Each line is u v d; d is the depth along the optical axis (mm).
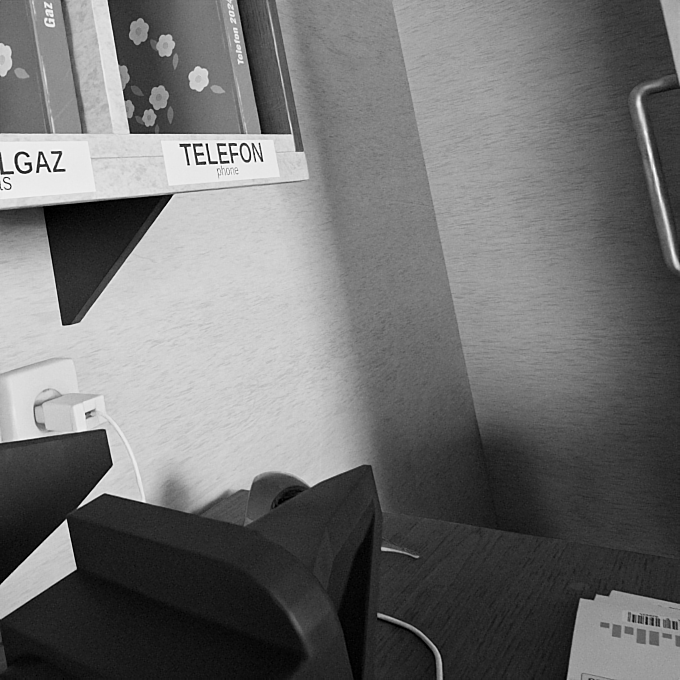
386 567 597
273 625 57
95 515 75
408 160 1423
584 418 1310
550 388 1346
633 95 740
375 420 1134
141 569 68
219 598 61
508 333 1391
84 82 468
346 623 110
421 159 1474
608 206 1264
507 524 1413
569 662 437
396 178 1364
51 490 174
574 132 1294
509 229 1379
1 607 603
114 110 455
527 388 1374
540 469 1366
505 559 580
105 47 460
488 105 1392
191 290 859
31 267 690
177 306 836
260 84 631
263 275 977
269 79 625
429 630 502
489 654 466
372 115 1335
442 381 1351
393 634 504
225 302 904
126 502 77
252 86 617
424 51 1471
